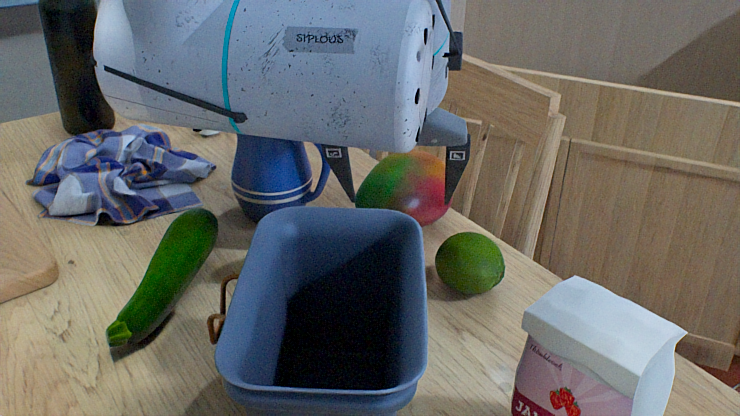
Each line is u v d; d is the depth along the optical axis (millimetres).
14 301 718
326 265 617
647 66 2035
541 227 1705
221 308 553
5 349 657
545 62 2148
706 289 1606
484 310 719
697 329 1659
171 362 647
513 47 2167
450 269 714
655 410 484
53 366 640
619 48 2044
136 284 746
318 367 638
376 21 431
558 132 943
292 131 465
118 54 454
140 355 654
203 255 745
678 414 604
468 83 1052
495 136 1647
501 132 1629
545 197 984
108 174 890
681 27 1954
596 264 1689
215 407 601
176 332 682
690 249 1579
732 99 1983
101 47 455
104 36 454
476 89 1041
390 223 602
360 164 990
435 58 555
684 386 632
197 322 695
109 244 809
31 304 714
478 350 668
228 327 475
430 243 822
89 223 844
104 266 772
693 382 637
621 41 2033
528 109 963
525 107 967
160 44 444
